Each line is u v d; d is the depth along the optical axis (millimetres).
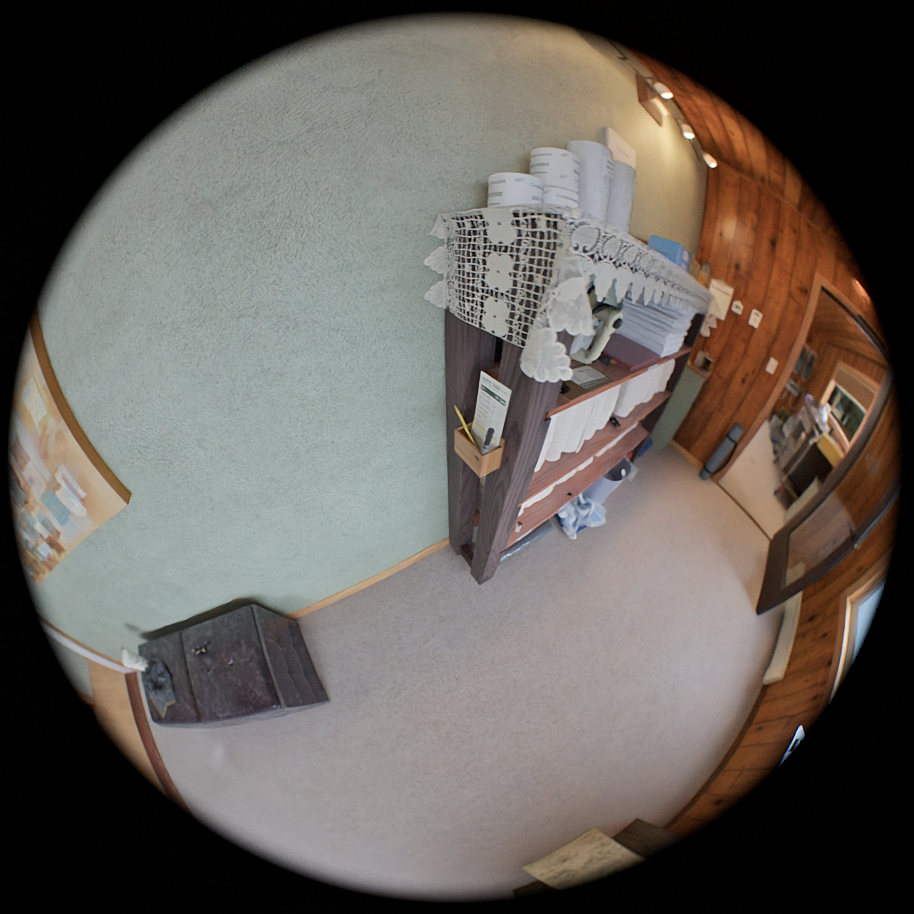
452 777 546
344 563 992
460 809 405
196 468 418
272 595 847
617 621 1041
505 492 645
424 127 227
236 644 576
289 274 333
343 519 823
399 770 560
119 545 299
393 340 545
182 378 307
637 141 317
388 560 1182
